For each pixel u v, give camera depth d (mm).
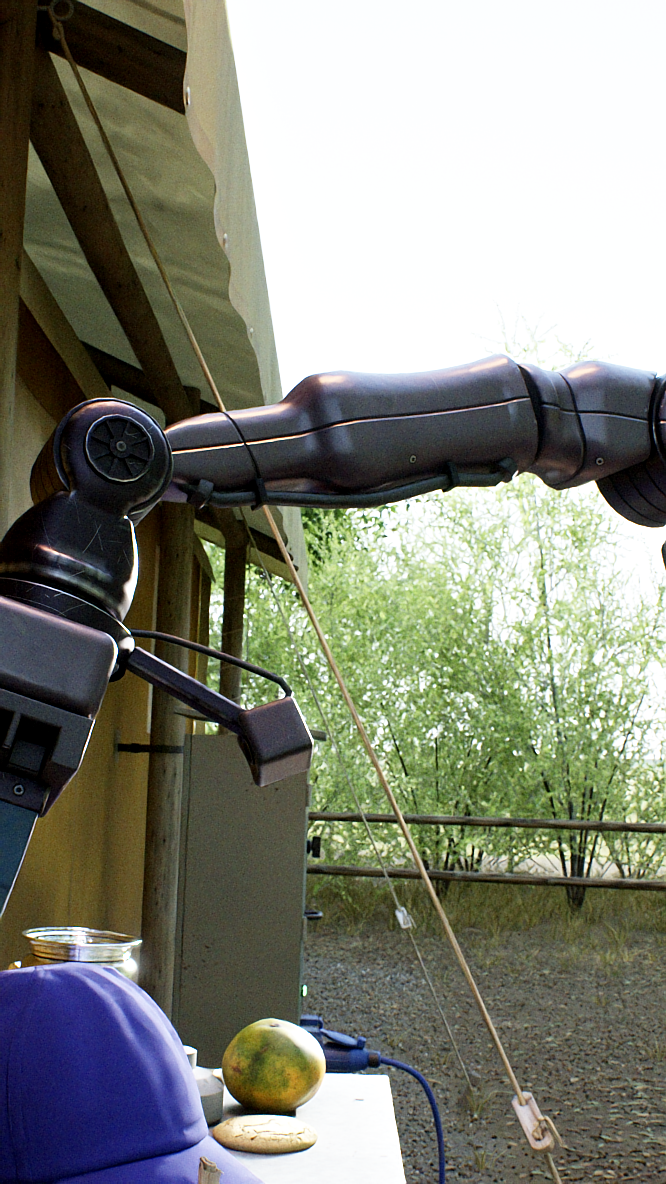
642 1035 5902
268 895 2532
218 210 2172
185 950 2524
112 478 564
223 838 2543
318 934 9045
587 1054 5445
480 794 10313
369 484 628
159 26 2278
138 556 5013
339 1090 1204
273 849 2540
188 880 2536
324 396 622
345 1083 1231
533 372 674
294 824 2544
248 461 607
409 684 12881
